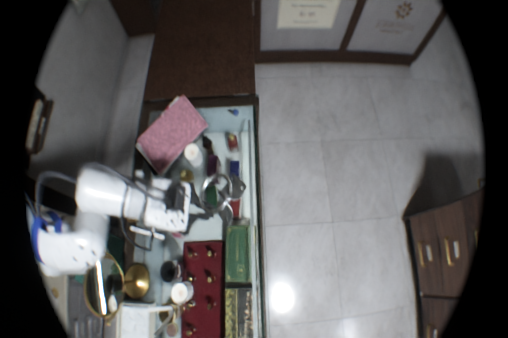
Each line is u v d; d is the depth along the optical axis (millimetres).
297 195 1691
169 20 1084
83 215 384
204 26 1063
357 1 1497
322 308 1451
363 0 1473
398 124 1879
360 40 1826
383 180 1723
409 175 1734
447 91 2009
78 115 1499
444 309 1085
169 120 873
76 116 1477
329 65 2071
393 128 1866
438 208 1213
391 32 1731
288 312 1447
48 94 1180
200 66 985
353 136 1841
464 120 1907
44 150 1163
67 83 1365
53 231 565
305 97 1959
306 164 1767
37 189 327
